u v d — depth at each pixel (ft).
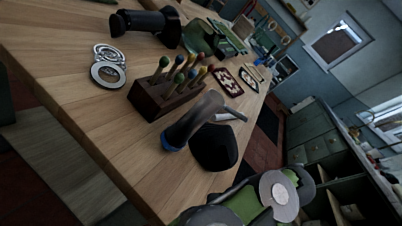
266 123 9.402
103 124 0.628
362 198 4.647
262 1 11.572
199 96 1.209
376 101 9.350
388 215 4.527
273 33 12.006
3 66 1.429
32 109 2.164
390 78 10.168
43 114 2.204
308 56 11.592
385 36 9.681
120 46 0.964
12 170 2.227
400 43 9.546
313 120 8.590
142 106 0.742
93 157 0.613
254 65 3.279
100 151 0.572
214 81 1.542
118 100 0.736
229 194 0.198
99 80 0.707
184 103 1.025
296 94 12.881
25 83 0.618
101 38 0.901
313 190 0.215
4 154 2.267
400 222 3.237
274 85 13.316
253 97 2.020
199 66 1.524
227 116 1.208
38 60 0.618
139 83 0.696
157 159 0.689
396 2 8.478
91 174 2.142
